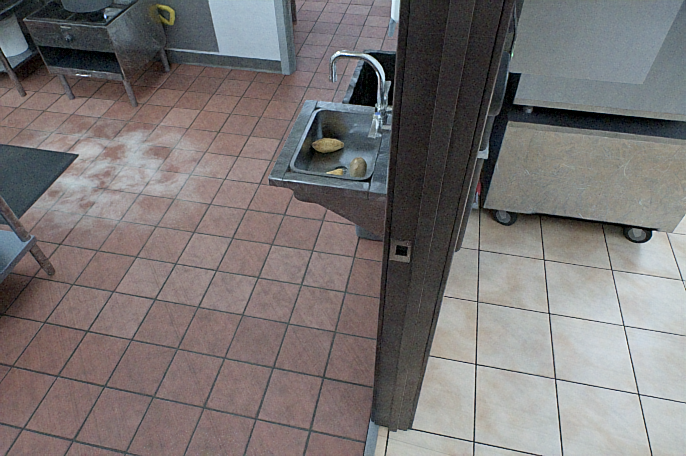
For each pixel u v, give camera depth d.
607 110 1.849
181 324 2.046
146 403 1.811
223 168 2.758
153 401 1.815
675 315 2.048
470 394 1.819
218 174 2.722
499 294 2.133
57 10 3.096
